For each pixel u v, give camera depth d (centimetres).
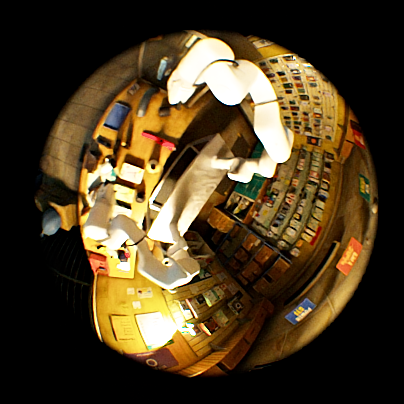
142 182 49.3
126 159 37.9
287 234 148.9
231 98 10.3
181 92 13.0
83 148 41.0
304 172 141.9
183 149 132.6
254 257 159.6
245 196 202.9
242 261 179.7
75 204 45.7
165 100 31.9
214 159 77.6
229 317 70.8
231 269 196.9
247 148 206.0
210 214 230.6
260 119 16.0
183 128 47.5
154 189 135.4
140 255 20.4
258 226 206.2
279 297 100.2
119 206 42.7
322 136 65.1
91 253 34.9
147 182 51.2
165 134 44.0
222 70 5.0
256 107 15.3
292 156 169.7
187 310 57.9
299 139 127.4
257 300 102.3
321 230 92.6
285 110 89.5
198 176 78.5
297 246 123.8
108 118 19.3
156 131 40.3
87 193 26.9
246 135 185.6
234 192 234.4
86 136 36.6
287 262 112.2
